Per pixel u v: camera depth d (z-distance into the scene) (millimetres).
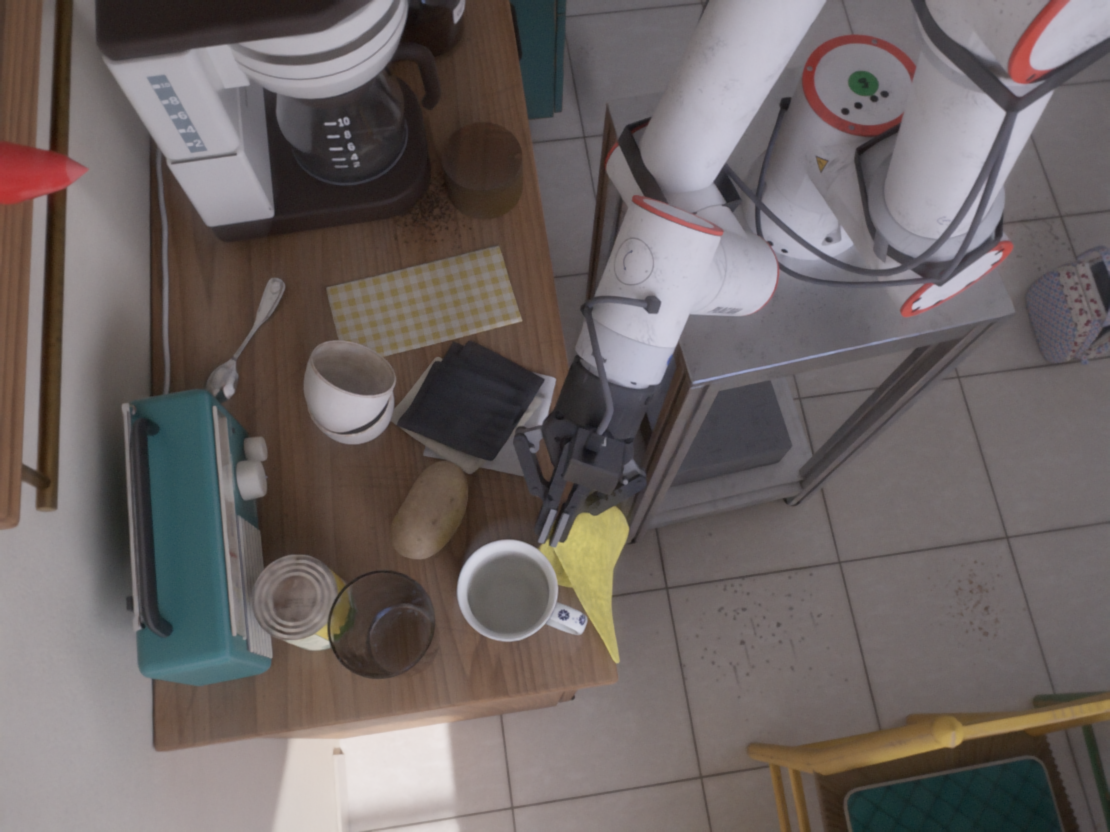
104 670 812
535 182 1103
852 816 1288
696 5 2325
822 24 2316
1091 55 533
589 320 738
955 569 1874
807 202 1000
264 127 1051
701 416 1146
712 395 1077
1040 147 2213
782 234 1050
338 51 818
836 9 2333
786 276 1066
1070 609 1854
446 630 931
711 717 1769
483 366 1017
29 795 666
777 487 1776
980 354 2031
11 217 337
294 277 1054
